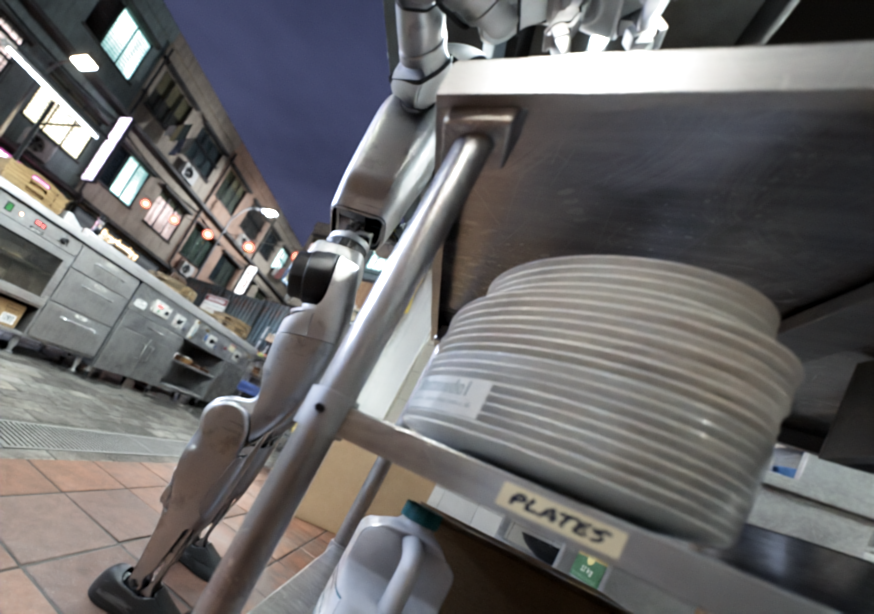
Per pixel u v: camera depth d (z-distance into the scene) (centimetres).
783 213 35.9
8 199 175.2
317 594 61.8
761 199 35.6
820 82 24.4
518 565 56.8
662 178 37.8
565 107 32.0
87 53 731.9
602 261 32.7
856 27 94.8
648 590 123.9
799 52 25.3
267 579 88.2
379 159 67.7
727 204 37.4
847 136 28.6
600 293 29.9
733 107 27.1
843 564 46.9
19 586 52.8
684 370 27.2
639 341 28.0
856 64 23.9
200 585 73.3
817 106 25.1
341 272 57.9
